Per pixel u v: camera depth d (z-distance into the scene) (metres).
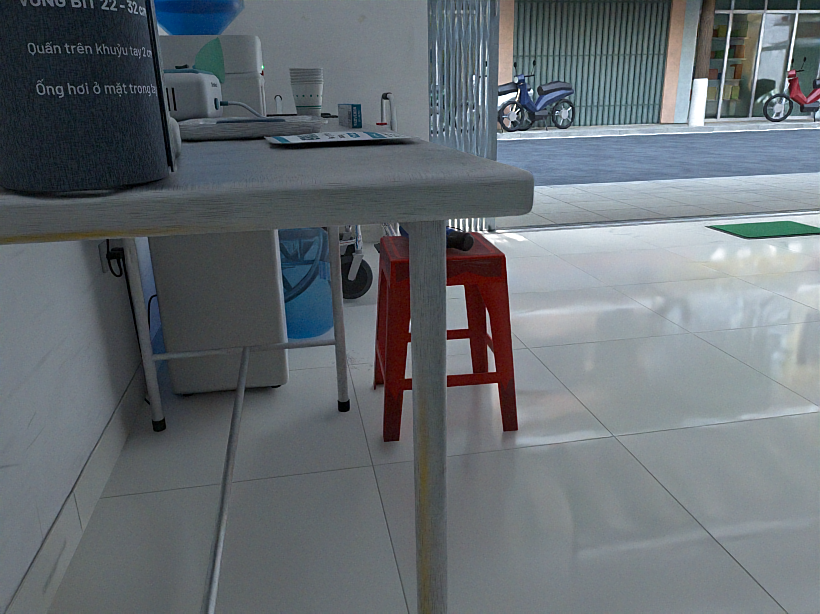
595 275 2.971
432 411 0.500
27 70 0.333
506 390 1.591
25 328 1.097
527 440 1.573
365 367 2.020
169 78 1.159
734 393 1.791
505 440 1.576
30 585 1.020
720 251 3.355
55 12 0.328
